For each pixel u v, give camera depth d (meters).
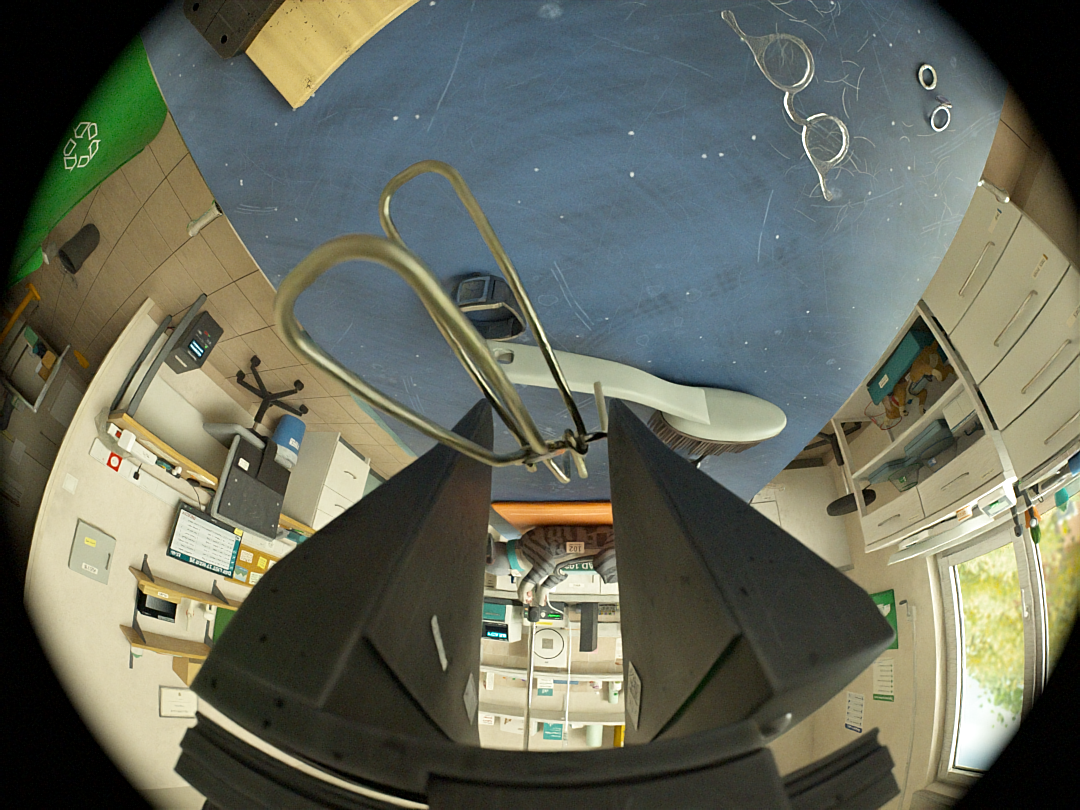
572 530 0.710
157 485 1.043
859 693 1.126
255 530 1.220
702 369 0.308
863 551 1.530
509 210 0.191
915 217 0.132
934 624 0.775
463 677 0.057
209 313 1.157
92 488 0.621
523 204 0.187
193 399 1.383
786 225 0.175
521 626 2.166
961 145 0.069
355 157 0.151
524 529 0.794
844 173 0.131
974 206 0.369
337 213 0.183
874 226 0.153
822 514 1.861
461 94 0.127
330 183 0.163
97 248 0.584
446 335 0.075
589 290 0.243
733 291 0.229
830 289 0.209
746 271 0.212
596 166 0.164
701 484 0.054
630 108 0.132
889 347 1.008
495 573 0.711
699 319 0.257
